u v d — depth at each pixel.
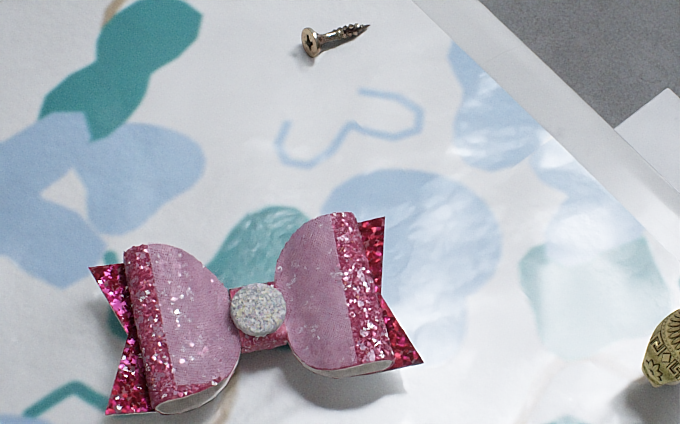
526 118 0.414
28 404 0.348
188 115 0.397
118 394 0.341
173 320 0.344
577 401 0.372
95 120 0.391
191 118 0.396
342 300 0.355
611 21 1.522
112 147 0.388
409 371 0.369
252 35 0.413
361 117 0.405
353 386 0.364
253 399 0.358
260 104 0.402
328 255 0.360
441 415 0.364
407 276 0.382
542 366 0.375
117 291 0.354
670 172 0.436
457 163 0.402
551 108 0.418
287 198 0.388
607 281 0.391
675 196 0.412
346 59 0.414
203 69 0.405
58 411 0.348
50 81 0.395
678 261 0.398
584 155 0.411
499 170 0.403
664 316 0.388
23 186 0.378
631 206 0.405
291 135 0.399
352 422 0.360
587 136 0.415
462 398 0.368
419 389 0.367
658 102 0.449
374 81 0.412
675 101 0.450
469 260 0.388
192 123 0.395
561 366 0.376
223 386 0.347
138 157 0.388
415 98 0.411
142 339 0.343
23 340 0.356
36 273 0.366
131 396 0.341
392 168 0.398
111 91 0.397
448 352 0.373
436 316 0.378
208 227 0.380
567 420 0.369
